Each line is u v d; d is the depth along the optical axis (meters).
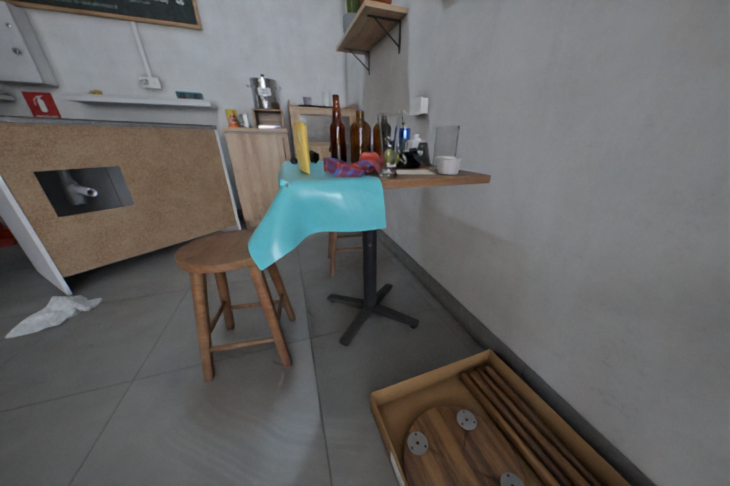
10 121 1.051
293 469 0.632
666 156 0.454
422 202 1.318
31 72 1.627
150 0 1.759
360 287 1.403
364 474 0.624
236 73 2.080
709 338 0.434
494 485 0.586
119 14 1.737
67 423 0.726
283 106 2.283
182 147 1.609
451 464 0.622
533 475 0.623
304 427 0.724
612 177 0.534
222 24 1.938
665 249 0.472
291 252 1.817
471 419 0.720
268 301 0.820
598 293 0.589
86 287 1.372
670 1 0.425
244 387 0.837
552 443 0.674
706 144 0.409
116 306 1.223
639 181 0.494
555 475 0.607
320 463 0.644
